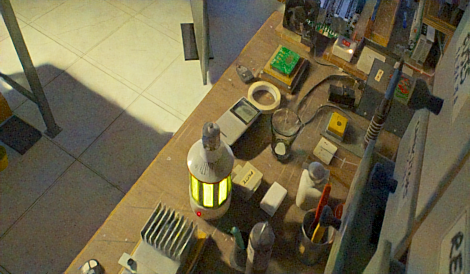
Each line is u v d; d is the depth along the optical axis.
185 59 2.281
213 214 0.768
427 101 0.229
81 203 1.589
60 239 1.477
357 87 1.165
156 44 2.334
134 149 1.817
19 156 1.663
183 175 0.839
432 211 0.172
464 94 0.186
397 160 0.326
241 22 2.669
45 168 1.654
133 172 1.737
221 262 0.733
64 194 1.598
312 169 0.796
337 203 0.877
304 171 0.838
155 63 2.225
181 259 0.664
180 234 0.682
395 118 1.025
